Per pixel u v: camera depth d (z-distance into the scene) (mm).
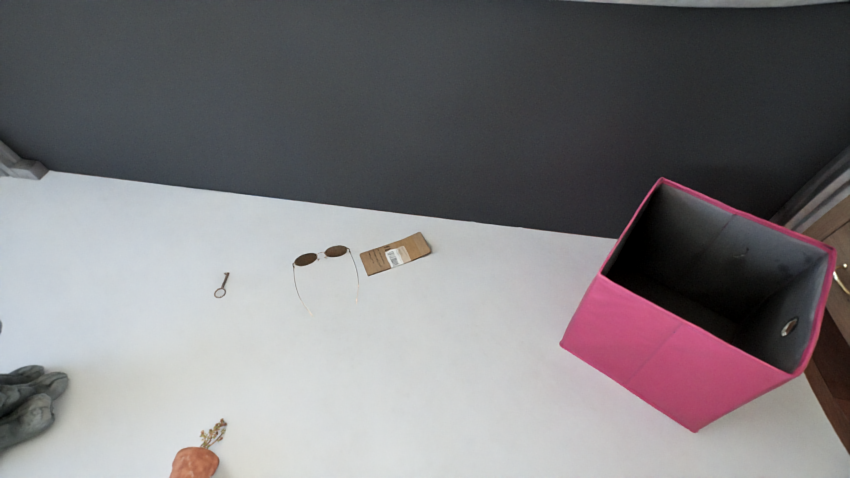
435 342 978
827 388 1799
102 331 993
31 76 1032
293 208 1204
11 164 1235
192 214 1189
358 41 841
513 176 1038
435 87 889
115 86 1013
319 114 984
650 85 825
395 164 1063
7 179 1255
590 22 756
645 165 962
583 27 764
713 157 923
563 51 799
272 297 1042
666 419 890
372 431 870
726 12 720
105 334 988
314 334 988
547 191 1058
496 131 948
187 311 1021
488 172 1039
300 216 1188
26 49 980
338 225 1170
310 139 1044
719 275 945
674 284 1035
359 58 867
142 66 960
